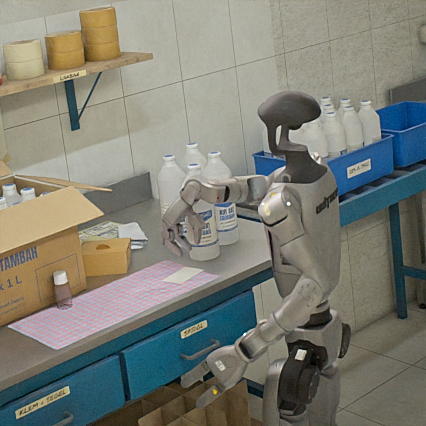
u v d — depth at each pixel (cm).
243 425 276.5
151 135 318.0
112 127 307.7
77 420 215.3
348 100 329.2
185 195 242.1
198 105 330.0
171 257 261.0
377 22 386.7
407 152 332.1
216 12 331.8
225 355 217.1
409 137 331.8
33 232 222.2
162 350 229.5
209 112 333.4
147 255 265.0
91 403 217.4
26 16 284.6
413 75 404.3
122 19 306.8
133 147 313.7
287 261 221.6
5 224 223.0
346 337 241.8
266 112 218.9
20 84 257.8
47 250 237.5
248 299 246.5
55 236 238.7
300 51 359.8
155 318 227.3
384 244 401.0
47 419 210.2
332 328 228.3
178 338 232.4
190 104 327.7
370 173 319.6
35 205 231.1
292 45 356.8
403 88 393.9
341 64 375.0
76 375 214.5
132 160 313.9
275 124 218.1
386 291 404.4
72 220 228.4
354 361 369.5
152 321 228.9
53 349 213.6
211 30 331.0
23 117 286.7
